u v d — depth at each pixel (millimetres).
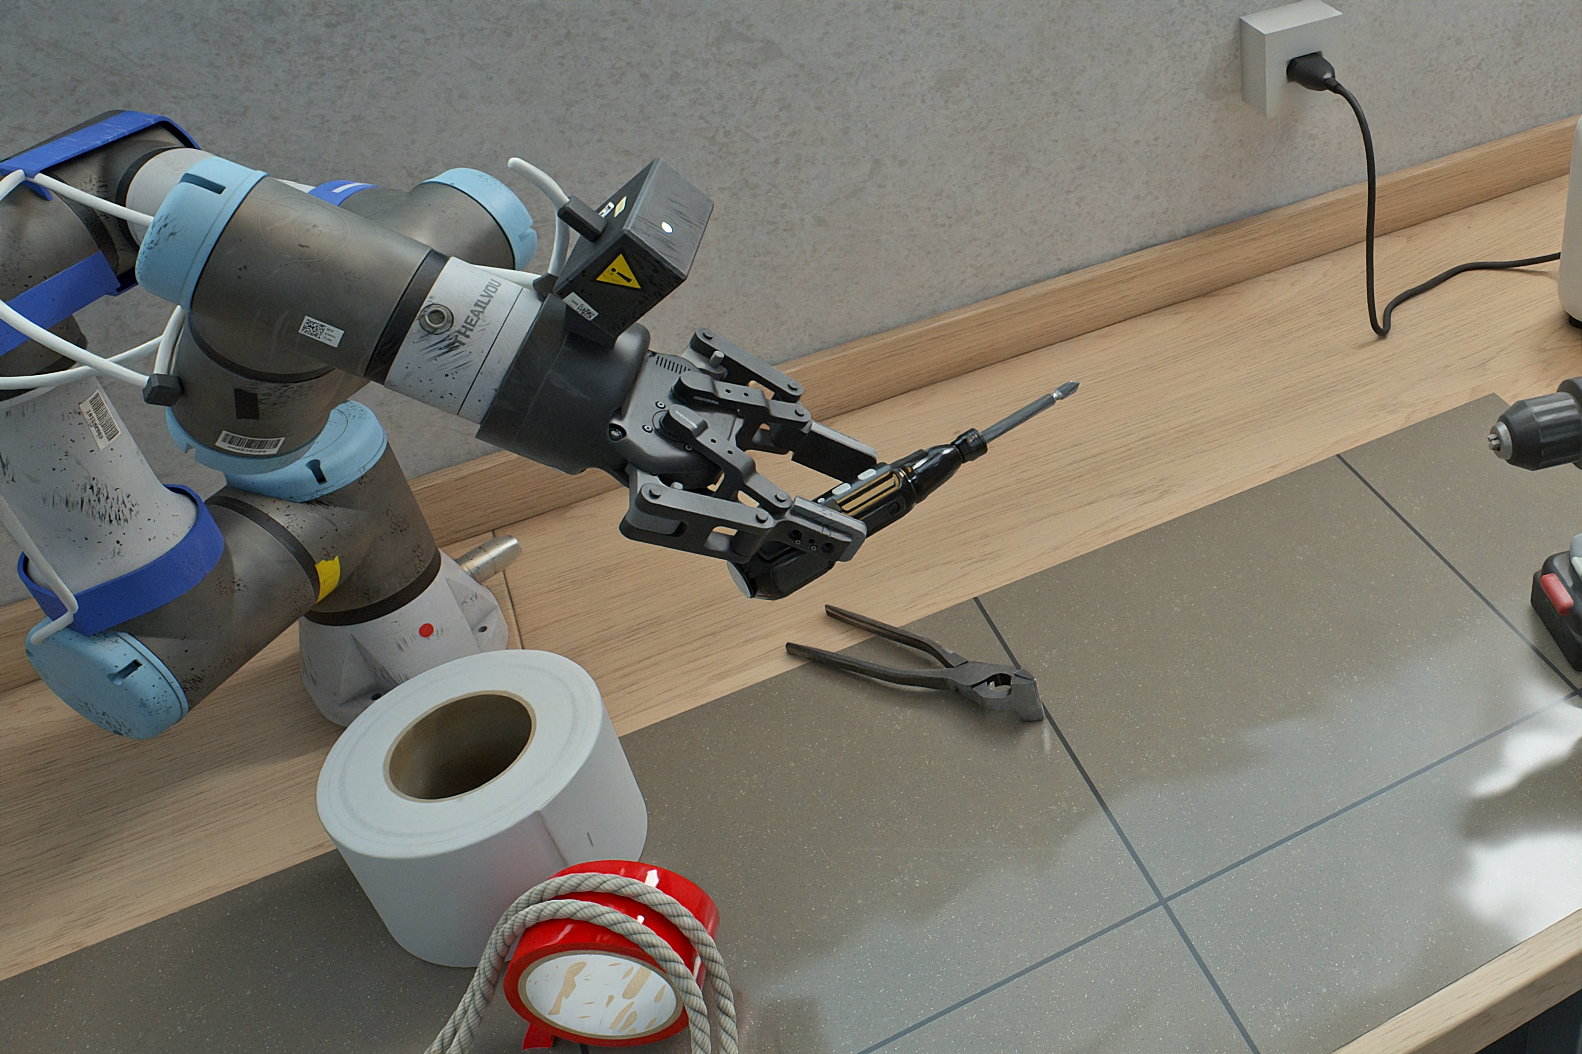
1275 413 1282
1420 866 912
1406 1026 829
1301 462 1228
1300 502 1187
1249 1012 838
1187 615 1089
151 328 1006
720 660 1066
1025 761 985
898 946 877
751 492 682
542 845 847
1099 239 1365
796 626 1091
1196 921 885
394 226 730
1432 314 1399
